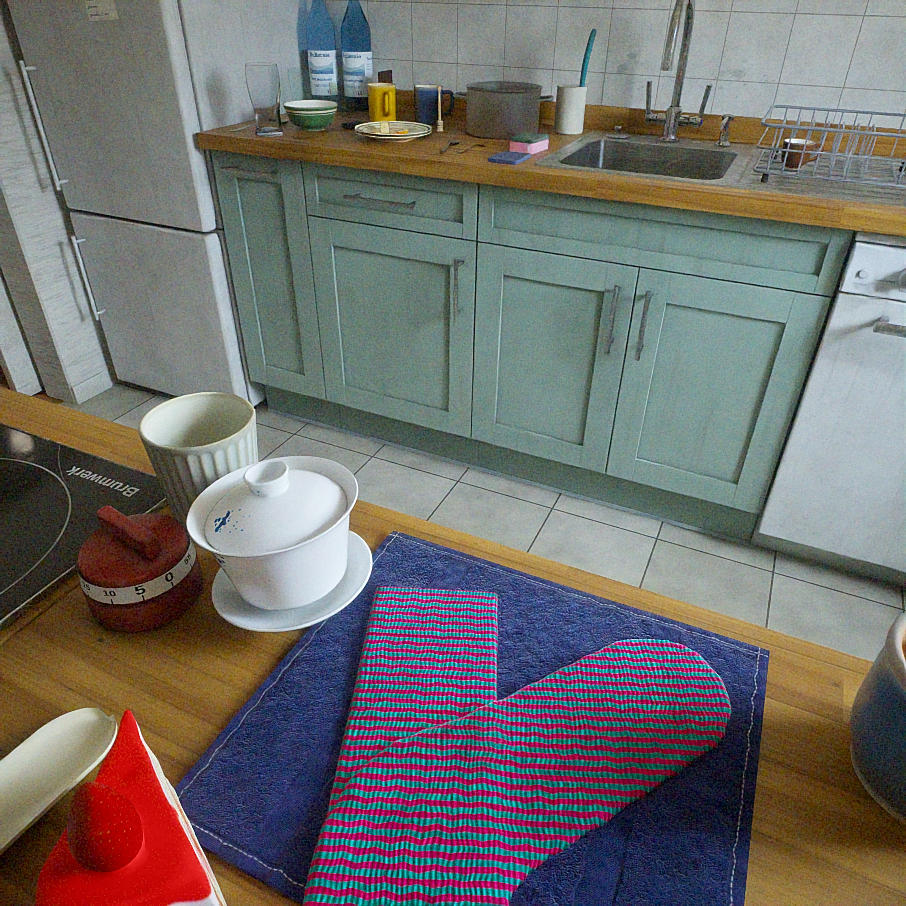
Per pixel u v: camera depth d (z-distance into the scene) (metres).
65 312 2.318
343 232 1.848
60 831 0.331
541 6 1.897
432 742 0.360
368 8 2.095
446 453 2.176
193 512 0.409
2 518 0.512
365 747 0.362
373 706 0.382
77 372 2.417
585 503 2.022
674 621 0.441
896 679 0.317
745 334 1.546
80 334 2.390
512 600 0.455
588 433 1.841
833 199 1.353
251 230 1.985
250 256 2.035
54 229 2.210
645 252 1.540
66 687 0.398
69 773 0.345
